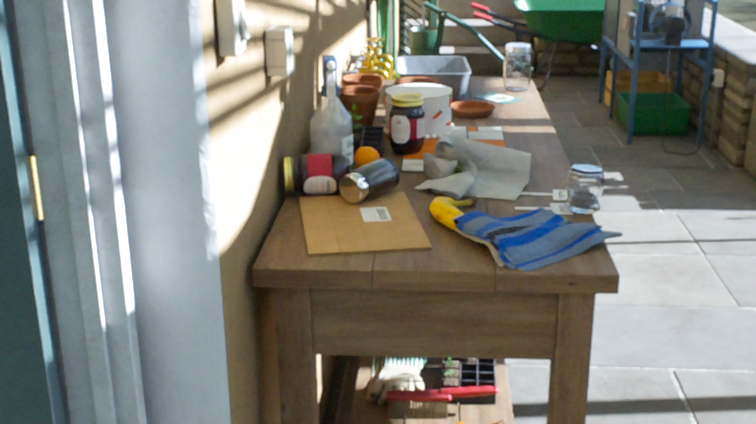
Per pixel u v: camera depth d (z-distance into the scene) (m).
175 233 1.354
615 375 2.872
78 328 1.348
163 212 1.344
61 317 1.343
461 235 1.646
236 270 1.458
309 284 1.520
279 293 1.562
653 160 5.029
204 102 1.288
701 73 5.502
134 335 1.365
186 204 1.337
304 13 2.158
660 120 5.458
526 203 1.803
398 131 2.087
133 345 1.361
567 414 1.605
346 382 2.849
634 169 4.875
